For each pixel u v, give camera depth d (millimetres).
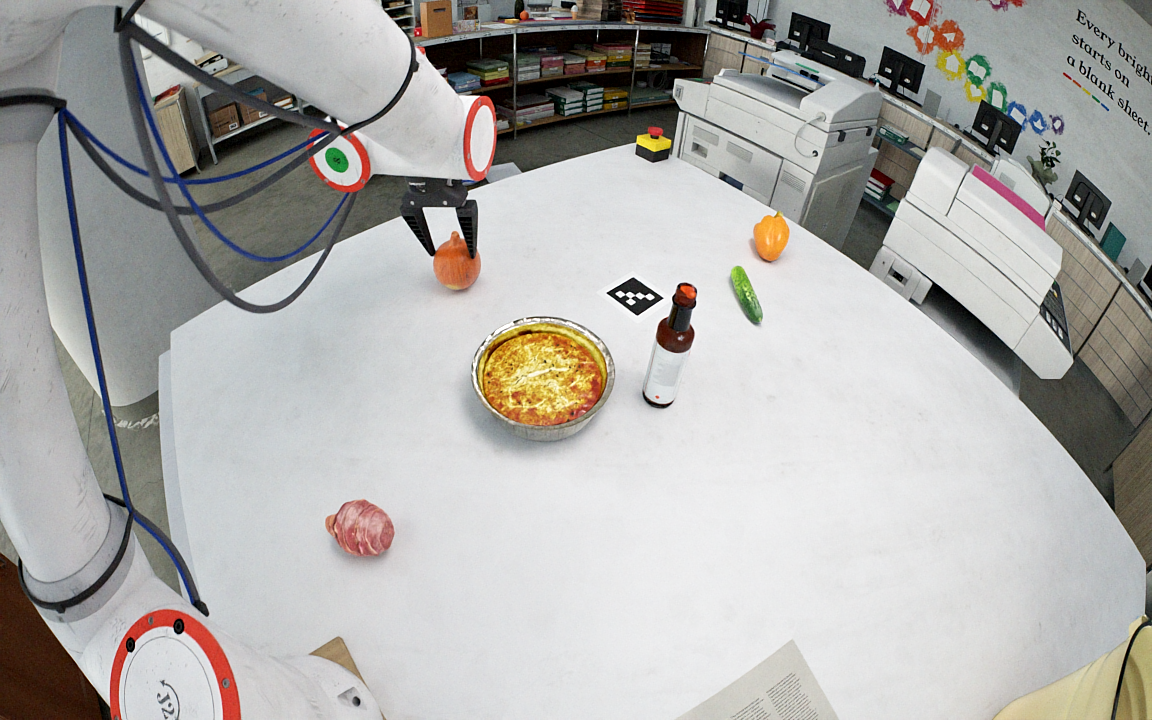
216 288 215
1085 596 330
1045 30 2256
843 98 1107
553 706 345
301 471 484
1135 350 1460
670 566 441
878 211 3192
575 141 3436
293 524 438
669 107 4391
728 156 1435
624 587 426
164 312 1369
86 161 804
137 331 1262
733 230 902
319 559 416
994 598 377
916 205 878
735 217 944
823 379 629
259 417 528
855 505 487
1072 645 287
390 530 416
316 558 417
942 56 3905
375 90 234
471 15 2627
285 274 739
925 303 999
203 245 2382
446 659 367
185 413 518
